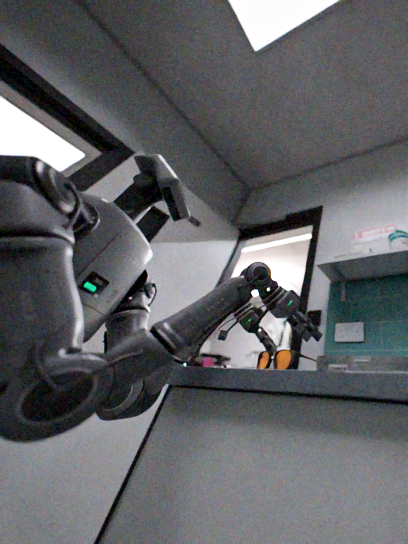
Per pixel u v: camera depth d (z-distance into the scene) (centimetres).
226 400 36.0
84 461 82.5
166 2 117.7
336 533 22.5
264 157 195.6
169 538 27.5
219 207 186.6
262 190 220.5
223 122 170.8
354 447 26.1
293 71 140.9
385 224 125.9
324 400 30.5
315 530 23.1
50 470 75.2
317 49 131.2
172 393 40.9
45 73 101.5
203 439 33.5
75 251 37.9
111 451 89.5
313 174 199.4
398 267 96.6
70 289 29.7
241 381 35.0
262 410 32.8
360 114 161.1
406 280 98.5
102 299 45.5
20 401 23.0
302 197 181.2
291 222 170.8
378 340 87.0
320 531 23.0
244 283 45.5
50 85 101.7
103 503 84.9
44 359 25.4
